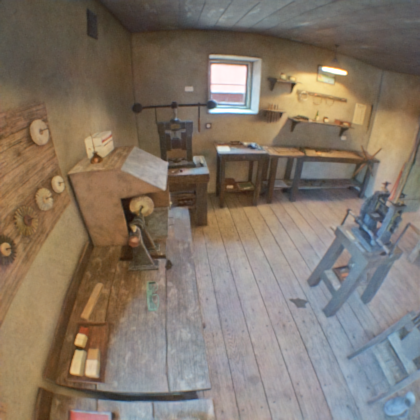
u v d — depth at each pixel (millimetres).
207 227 2727
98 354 632
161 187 1010
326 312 1631
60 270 803
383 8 695
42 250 687
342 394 1038
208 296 1875
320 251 2345
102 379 556
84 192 956
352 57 2368
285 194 3486
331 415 929
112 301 868
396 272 1962
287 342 1471
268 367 1310
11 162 497
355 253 1365
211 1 1209
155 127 2756
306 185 3238
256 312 1727
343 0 808
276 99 2730
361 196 3449
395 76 2259
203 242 2491
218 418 1008
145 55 2182
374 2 675
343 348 1355
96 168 913
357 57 2273
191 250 1170
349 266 1745
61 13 604
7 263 461
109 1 999
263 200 3307
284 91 2668
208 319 1677
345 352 1322
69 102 892
